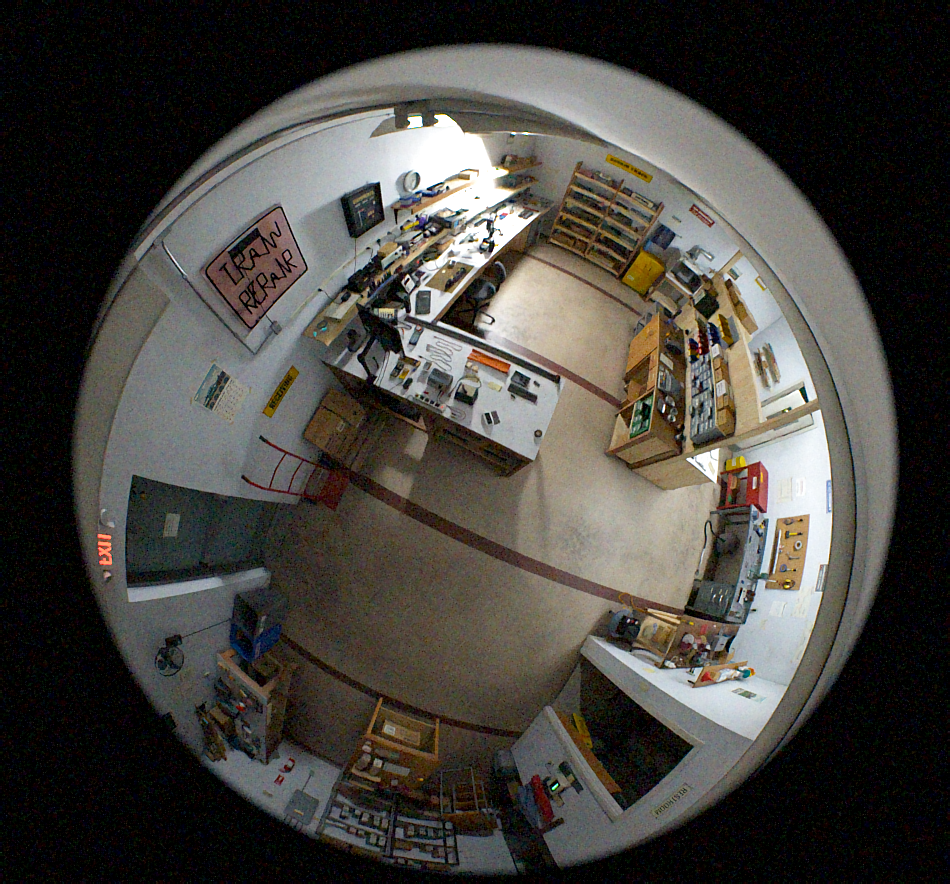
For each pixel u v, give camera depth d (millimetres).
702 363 1923
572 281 3711
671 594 2686
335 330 1518
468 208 2105
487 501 2685
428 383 1888
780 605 1268
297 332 1430
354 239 1335
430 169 1292
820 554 898
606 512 2825
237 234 462
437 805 1135
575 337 3360
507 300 3364
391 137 672
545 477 2822
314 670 1919
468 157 1465
